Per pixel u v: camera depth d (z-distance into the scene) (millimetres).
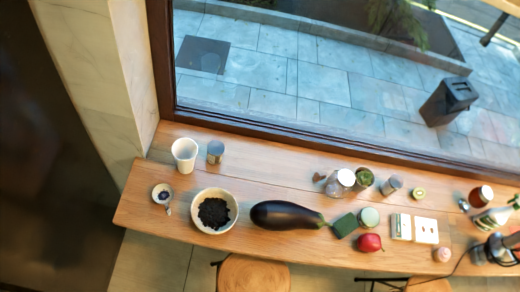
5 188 614
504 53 3356
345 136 1184
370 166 1170
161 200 1027
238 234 982
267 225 911
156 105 1147
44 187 789
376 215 1005
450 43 3101
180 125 1223
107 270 1457
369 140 1181
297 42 2888
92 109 921
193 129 1217
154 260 1650
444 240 984
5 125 589
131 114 898
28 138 684
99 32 647
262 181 1104
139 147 1066
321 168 1152
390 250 964
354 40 2931
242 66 2625
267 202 940
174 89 1104
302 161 1165
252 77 2556
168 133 1197
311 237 988
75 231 1029
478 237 988
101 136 1060
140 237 1723
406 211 1057
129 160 1178
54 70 747
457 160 1117
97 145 1129
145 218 990
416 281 1113
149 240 1717
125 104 861
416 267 924
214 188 1014
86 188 1082
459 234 998
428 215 1048
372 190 1106
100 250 1319
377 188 1112
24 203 697
